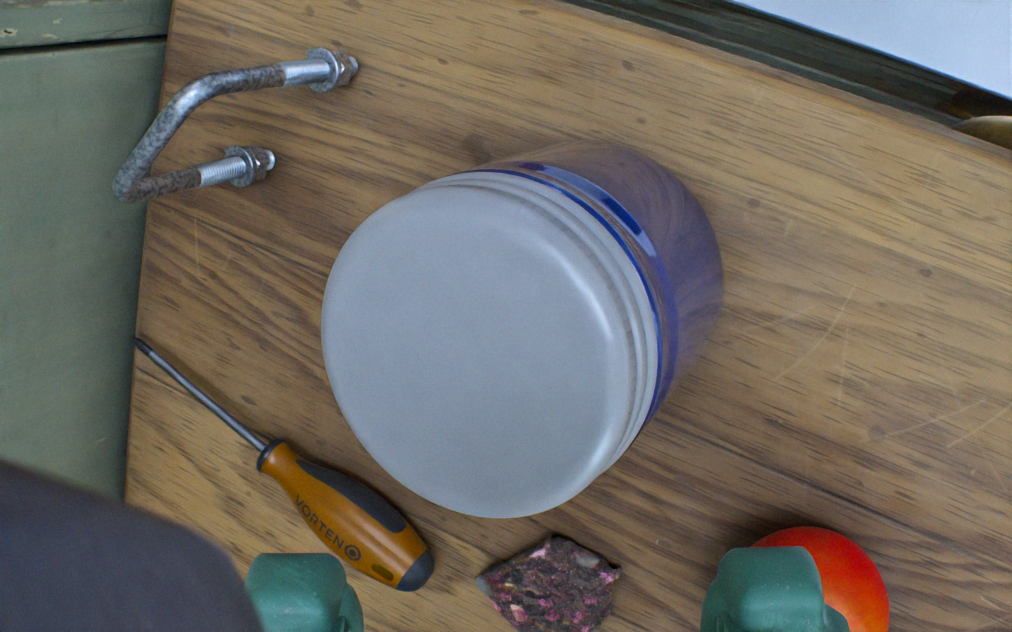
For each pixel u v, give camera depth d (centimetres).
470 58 38.3
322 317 31.0
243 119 43.9
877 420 35.2
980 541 34.6
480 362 28.6
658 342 28.9
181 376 47.6
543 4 37.4
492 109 38.5
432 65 39.1
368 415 30.9
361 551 43.5
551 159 31.8
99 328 49.2
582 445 27.9
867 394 35.1
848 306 34.6
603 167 32.4
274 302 45.9
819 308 35.0
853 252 34.0
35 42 39.1
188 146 45.7
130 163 34.5
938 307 33.1
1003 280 31.9
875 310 34.2
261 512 50.1
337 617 15.2
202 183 39.7
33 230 42.7
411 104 40.0
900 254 33.3
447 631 46.9
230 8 42.6
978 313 32.6
